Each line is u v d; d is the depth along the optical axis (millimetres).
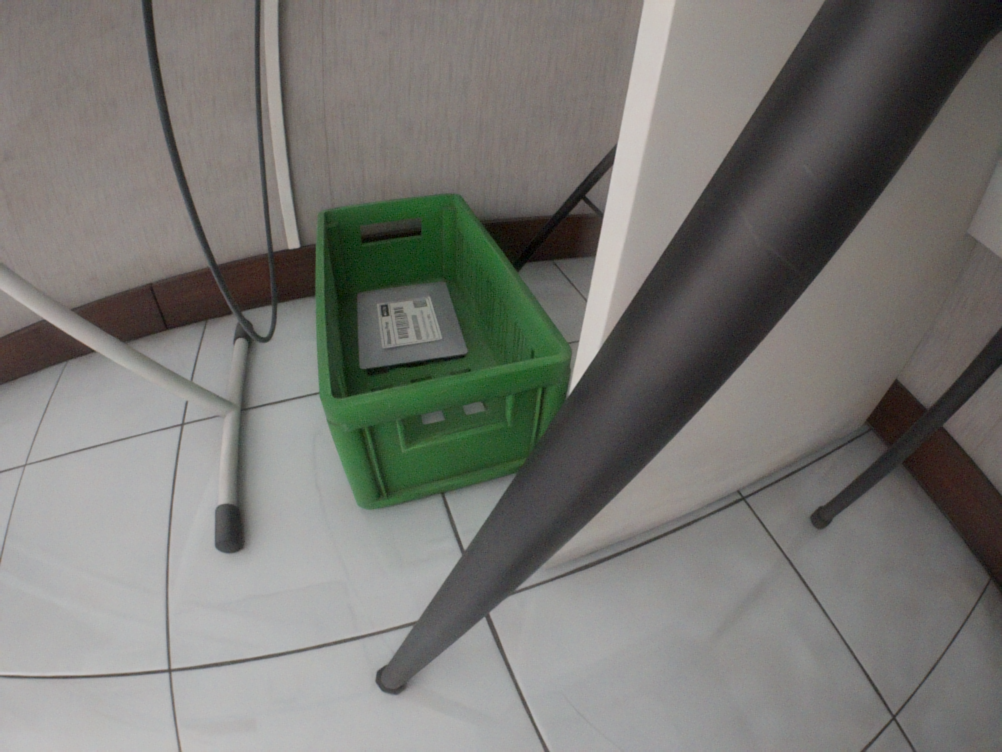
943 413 265
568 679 320
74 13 194
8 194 270
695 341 53
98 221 394
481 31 491
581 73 588
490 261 507
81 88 268
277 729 246
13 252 319
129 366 333
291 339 568
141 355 345
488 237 514
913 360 515
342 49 434
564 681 319
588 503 78
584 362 232
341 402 305
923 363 500
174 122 382
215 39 342
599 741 284
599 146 691
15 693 146
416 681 302
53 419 384
